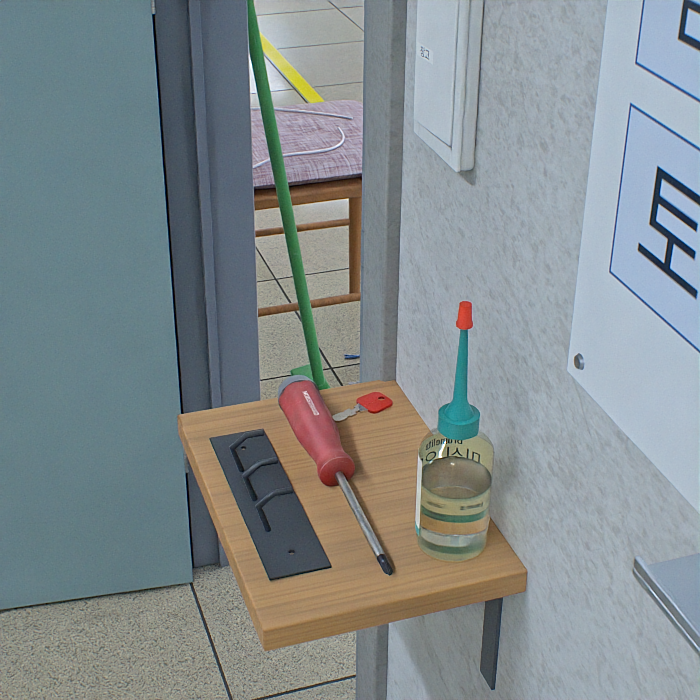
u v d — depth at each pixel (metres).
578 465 0.703
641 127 0.561
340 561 0.800
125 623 2.081
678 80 0.528
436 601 0.782
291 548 0.807
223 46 1.764
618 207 0.591
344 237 3.332
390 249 0.926
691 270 0.541
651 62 0.545
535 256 0.713
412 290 0.917
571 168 0.656
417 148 0.862
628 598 0.672
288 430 0.925
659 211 0.558
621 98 0.573
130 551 2.093
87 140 1.732
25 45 1.651
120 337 1.892
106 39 1.670
